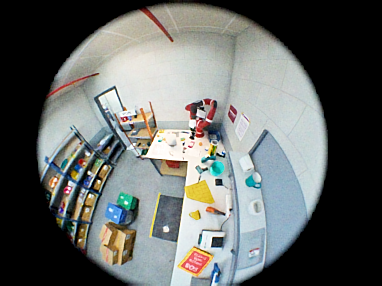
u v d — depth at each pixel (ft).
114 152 8.176
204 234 1.703
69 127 2.772
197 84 3.481
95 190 4.877
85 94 3.455
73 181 2.613
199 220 2.307
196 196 2.945
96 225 3.013
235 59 1.990
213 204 2.660
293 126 0.644
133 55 2.251
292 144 0.694
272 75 0.779
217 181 3.165
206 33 1.394
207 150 4.383
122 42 1.221
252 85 1.624
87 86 2.978
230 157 2.024
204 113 3.948
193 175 3.587
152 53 2.309
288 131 0.774
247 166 1.522
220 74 2.853
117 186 5.893
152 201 5.244
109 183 6.014
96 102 4.229
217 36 1.408
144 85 3.675
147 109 4.912
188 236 1.923
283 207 0.595
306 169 0.363
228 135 4.011
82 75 1.694
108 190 5.519
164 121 5.548
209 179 3.394
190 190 3.137
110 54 1.662
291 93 0.506
